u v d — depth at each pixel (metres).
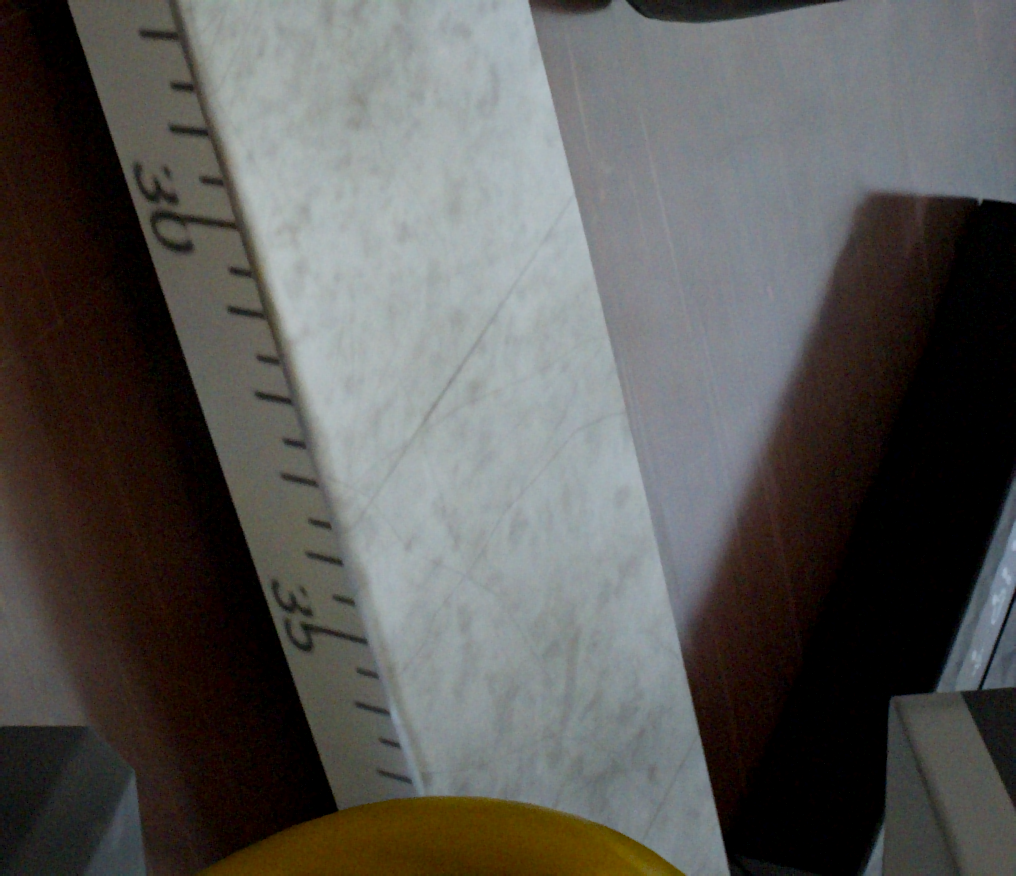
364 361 0.245
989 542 0.380
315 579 0.252
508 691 0.269
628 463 0.285
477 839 0.184
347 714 0.260
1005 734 0.097
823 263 0.378
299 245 0.237
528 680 0.272
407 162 0.249
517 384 0.266
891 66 0.391
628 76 0.331
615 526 0.284
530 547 0.270
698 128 0.346
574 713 0.280
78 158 0.253
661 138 0.338
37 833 0.095
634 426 0.338
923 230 0.405
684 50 0.342
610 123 0.328
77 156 0.253
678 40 0.340
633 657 0.289
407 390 0.251
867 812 0.361
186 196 0.234
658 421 0.343
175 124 0.230
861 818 0.361
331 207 0.240
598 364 0.278
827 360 0.381
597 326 0.277
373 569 0.249
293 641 0.260
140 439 0.262
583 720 0.282
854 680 0.377
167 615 0.267
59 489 0.254
